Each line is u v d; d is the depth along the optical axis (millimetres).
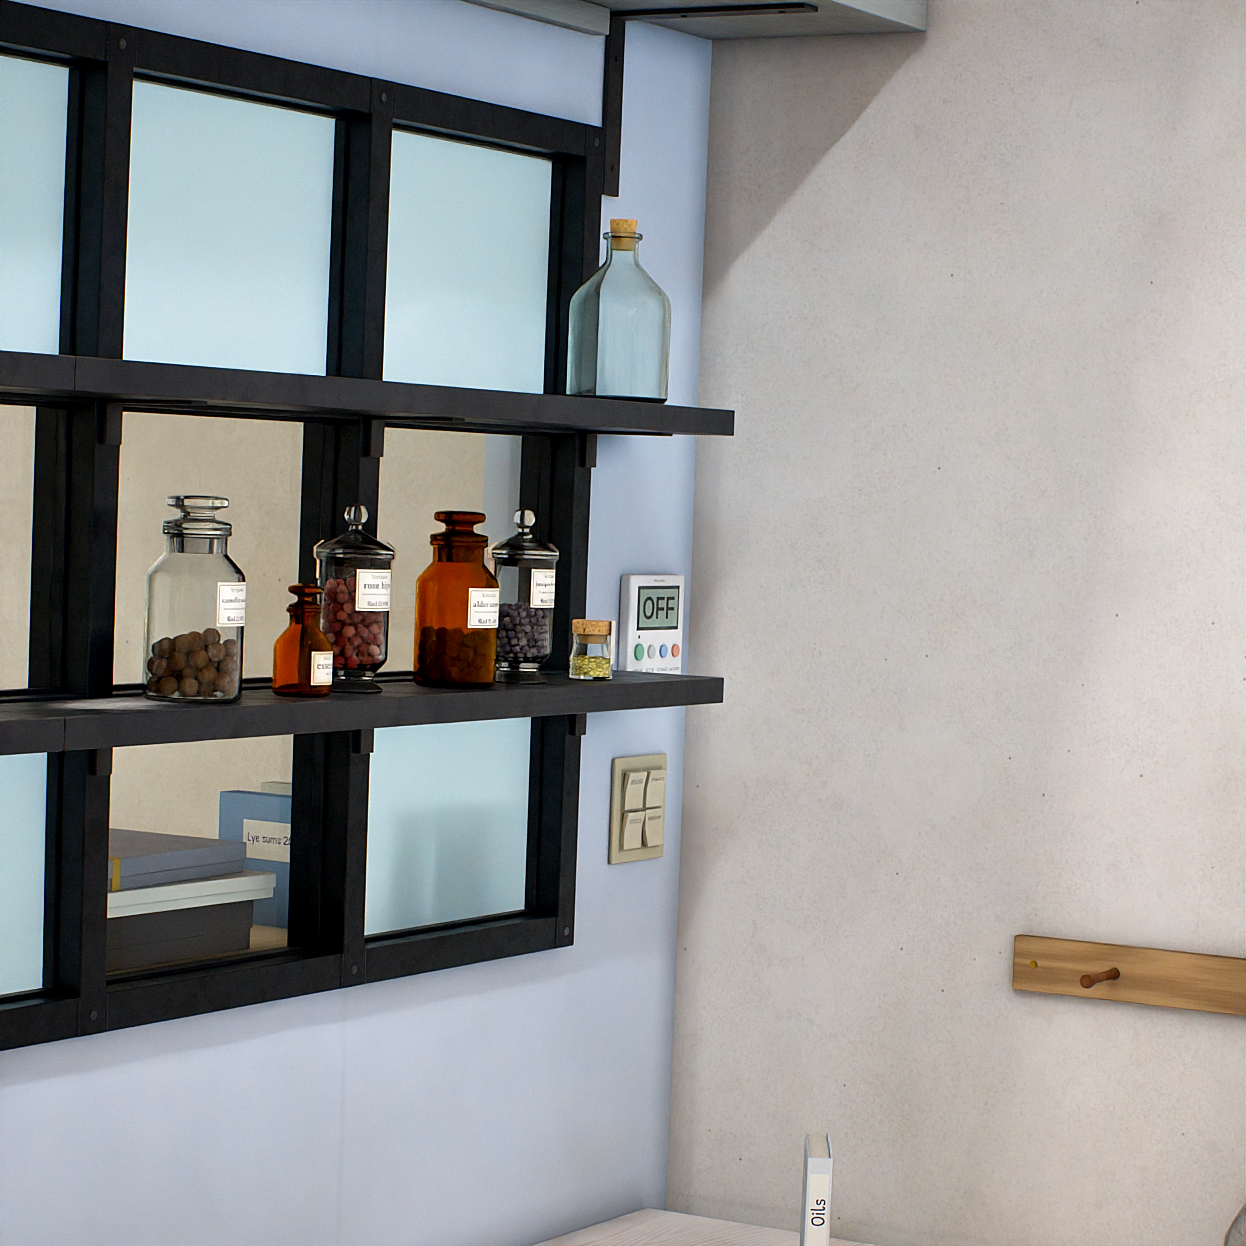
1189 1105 3502
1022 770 3585
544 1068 3584
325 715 2932
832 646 3697
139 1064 2974
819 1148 3481
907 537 3643
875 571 3665
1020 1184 3608
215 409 2973
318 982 3175
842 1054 3713
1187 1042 3500
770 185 3710
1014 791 3591
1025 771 3583
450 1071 3423
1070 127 3520
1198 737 3479
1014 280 3563
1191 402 3465
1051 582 3557
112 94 2812
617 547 3639
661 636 3705
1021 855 3590
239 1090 3108
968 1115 3636
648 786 3712
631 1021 3741
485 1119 3488
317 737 3205
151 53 2854
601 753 3641
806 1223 3414
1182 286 3464
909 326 3630
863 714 3681
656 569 3717
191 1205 3055
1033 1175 3599
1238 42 3418
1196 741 3480
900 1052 3676
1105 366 3513
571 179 3498
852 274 3662
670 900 3798
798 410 3705
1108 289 3507
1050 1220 3591
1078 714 3548
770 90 3704
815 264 3685
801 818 3727
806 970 3732
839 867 3705
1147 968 3503
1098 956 3531
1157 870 3509
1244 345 3432
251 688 3050
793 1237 3666
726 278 3744
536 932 3514
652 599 3680
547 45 3441
